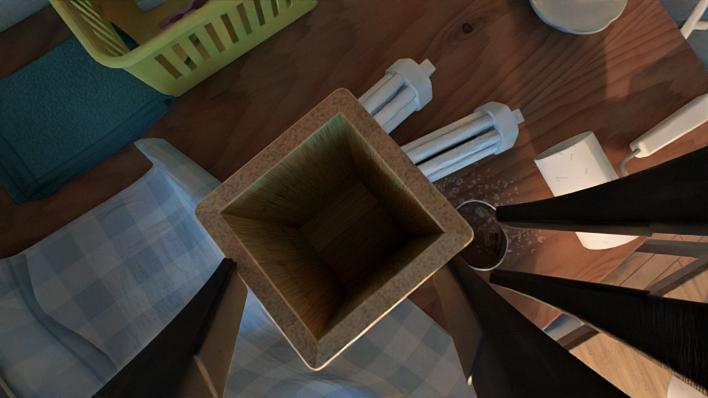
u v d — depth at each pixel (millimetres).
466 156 288
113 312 283
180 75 297
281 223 167
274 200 131
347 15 320
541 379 63
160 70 246
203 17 219
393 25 324
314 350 97
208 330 78
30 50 287
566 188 300
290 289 110
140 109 278
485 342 76
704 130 359
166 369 67
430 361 301
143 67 231
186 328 77
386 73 299
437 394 280
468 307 83
